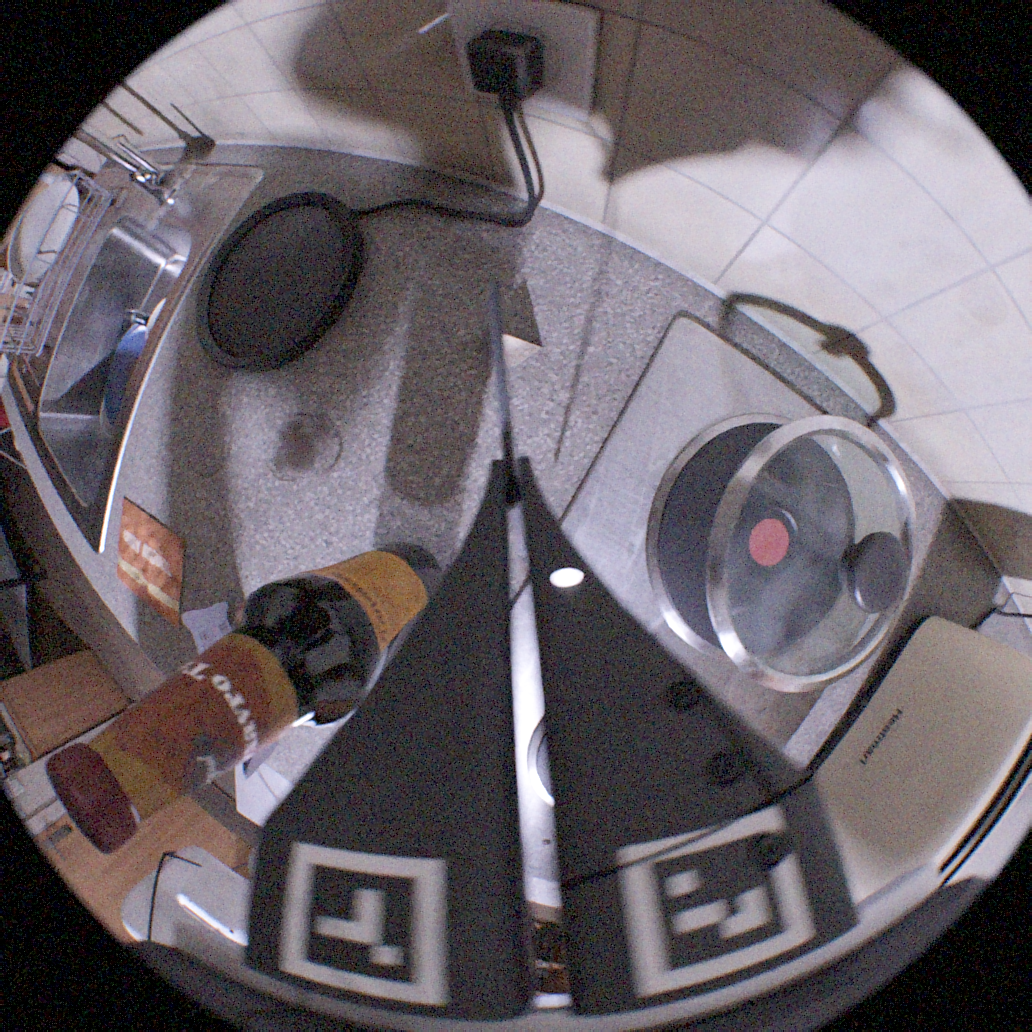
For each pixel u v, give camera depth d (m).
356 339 0.299
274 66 0.150
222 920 0.213
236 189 0.292
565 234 0.286
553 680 0.055
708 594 0.203
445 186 0.287
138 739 0.060
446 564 0.306
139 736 0.061
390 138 0.253
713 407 0.283
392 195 0.289
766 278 0.231
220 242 0.299
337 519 0.309
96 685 1.247
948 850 0.110
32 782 0.485
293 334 0.287
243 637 0.118
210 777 0.078
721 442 0.277
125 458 0.320
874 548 0.151
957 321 0.130
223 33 0.089
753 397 0.281
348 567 0.197
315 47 0.132
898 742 0.219
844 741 0.278
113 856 0.597
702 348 0.281
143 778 0.055
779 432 0.194
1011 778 0.107
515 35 0.106
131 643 1.351
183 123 0.232
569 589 0.071
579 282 0.288
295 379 0.304
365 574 0.198
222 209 0.295
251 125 0.250
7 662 1.355
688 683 0.051
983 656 0.181
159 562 0.320
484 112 0.193
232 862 1.040
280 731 0.112
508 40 0.107
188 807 1.134
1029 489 0.158
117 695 1.326
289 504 0.310
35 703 0.795
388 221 0.291
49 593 1.404
